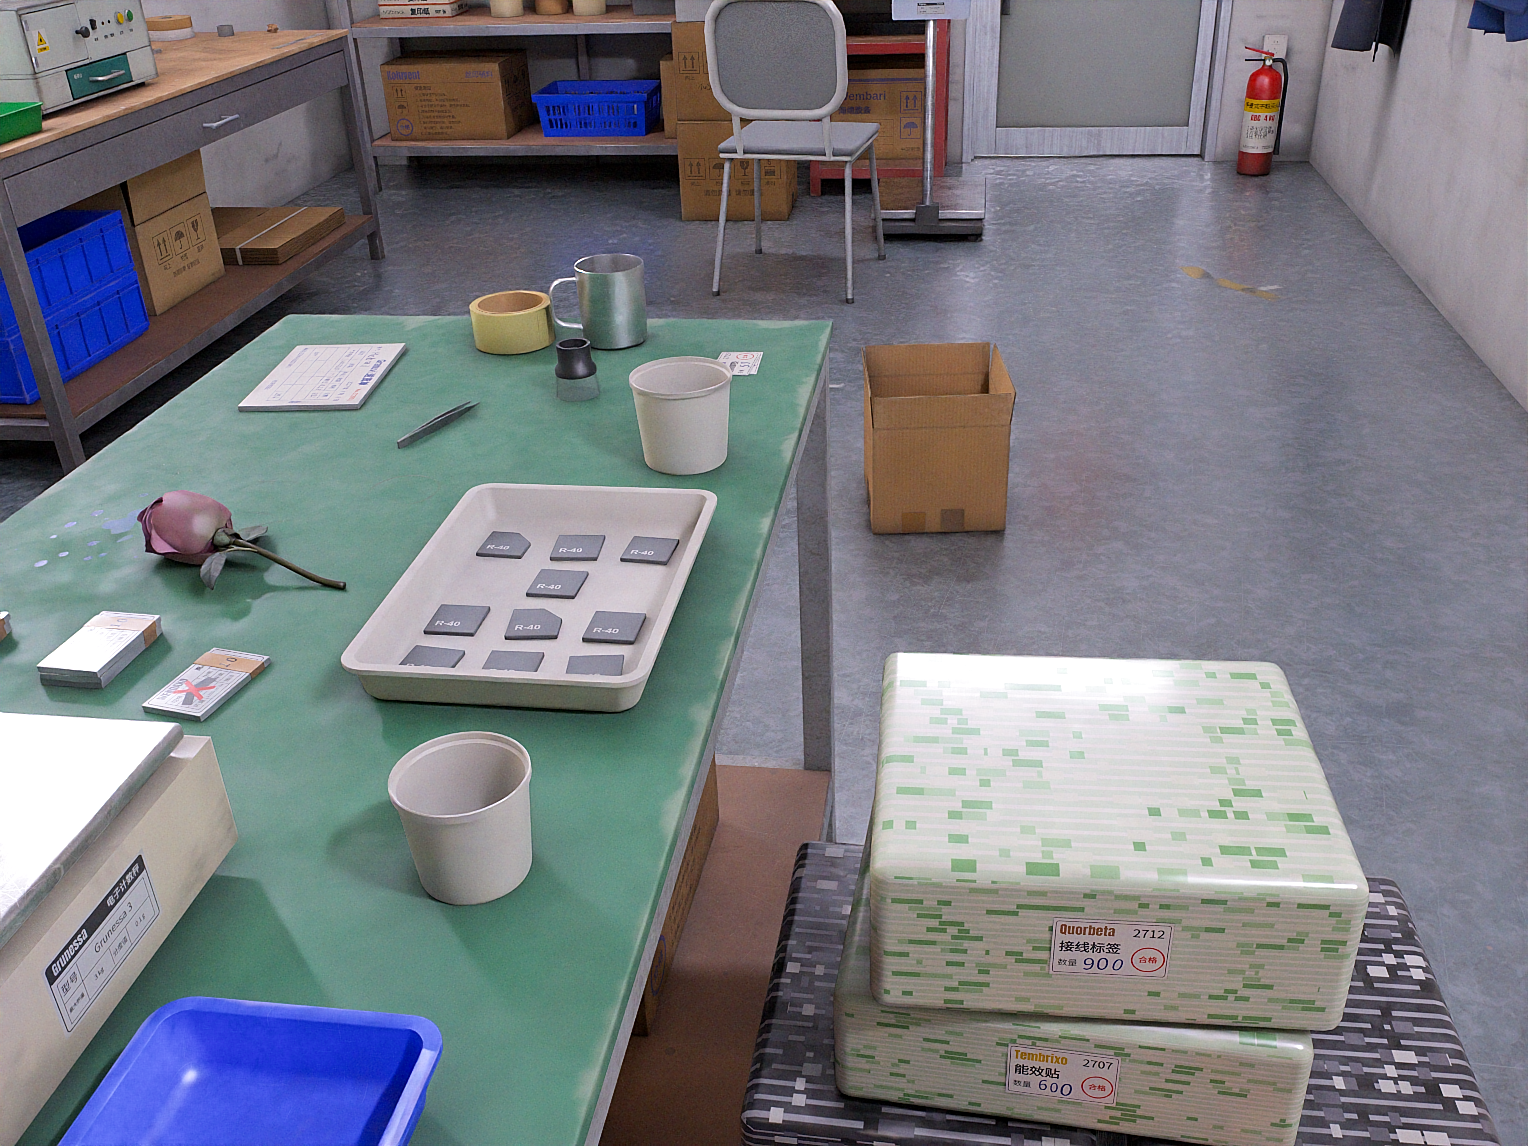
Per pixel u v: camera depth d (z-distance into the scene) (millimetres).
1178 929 816
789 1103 941
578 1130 651
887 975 860
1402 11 4456
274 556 1134
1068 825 847
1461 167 3867
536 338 1602
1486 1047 1671
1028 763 903
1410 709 2287
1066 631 2540
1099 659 1009
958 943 840
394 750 924
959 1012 881
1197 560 2757
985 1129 916
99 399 3337
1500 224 3562
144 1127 648
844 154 4134
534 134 5727
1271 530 2857
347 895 800
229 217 4623
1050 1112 904
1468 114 3828
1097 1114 897
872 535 2902
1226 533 2853
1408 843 1998
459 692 957
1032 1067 887
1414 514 2897
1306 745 911
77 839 688
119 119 3369
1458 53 3928
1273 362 3695
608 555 1148
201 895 804
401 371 1564
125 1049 652
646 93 5513
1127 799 867
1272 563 2735
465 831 758
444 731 941
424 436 1396
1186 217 4990
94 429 3578
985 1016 878
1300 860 812
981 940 837
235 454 1373
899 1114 929
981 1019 878
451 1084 677
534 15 5502
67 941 670
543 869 814
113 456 1379
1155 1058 863
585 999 723
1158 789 874
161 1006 729
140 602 1115
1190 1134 889
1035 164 5799
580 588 1099
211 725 957
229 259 4302
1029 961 841
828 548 1768
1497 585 2629
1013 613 2603
